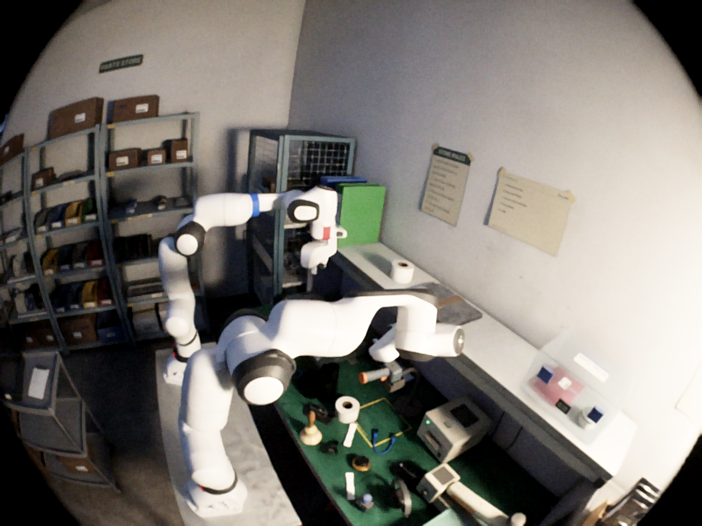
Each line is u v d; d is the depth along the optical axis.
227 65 2.095
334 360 1.448
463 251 1.233
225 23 1.878
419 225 1.432
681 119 0.362
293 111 2.497
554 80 0.745
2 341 1.169
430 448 1.043
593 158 0.710
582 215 0.784
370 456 1.019
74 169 1.697
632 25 0.346
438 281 1.350
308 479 1.576
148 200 2.242
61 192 1.683
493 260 1.112
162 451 1.478
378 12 1.378
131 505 0.991
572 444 0.582
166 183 2.277
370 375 0.980
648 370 0.583
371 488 0.891
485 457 1.012
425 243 1.415
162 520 1.009
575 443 0.576
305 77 2.234
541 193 0.899
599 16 0.464
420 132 1.328
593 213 0.749
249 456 0.929
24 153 1.018
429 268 1.414
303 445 1.029
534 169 0.905
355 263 1.412
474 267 1.195
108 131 1.758
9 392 0.486
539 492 0.819
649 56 0.366
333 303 0.639
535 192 0.918
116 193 2.041
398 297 0.717
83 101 1.269
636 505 0.265
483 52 0.945
